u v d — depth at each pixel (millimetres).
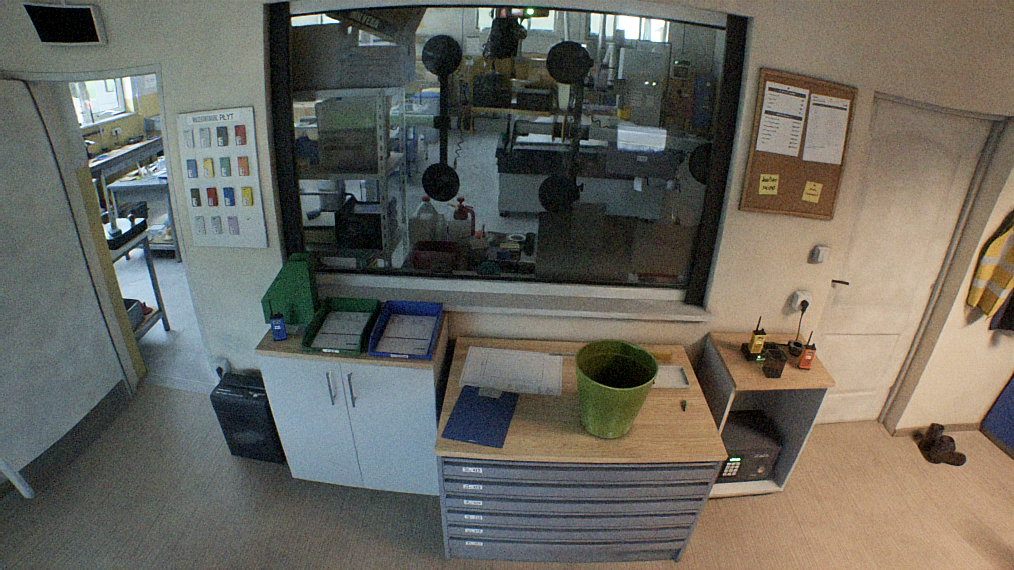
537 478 1847
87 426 2343
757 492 2410
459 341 2414
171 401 2843
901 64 1815
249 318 2462
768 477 2484
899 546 2053
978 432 2773
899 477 2471
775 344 2263
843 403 2875
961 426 2767
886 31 1758
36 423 2032
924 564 1956
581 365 1919
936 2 1688
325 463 2321
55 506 2006
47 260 2070
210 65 1894
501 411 1988
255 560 1961
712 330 2436
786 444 2424
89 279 2375
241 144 2037
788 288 2328
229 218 2171
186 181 2119
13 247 1897
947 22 1720
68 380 2219
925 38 1755
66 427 2198
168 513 2085
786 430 2446
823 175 2060
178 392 2932
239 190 2143
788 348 2258
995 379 2601
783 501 2413
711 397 2332
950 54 1777
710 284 2346
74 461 2242
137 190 4293
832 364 2739
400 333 2201
